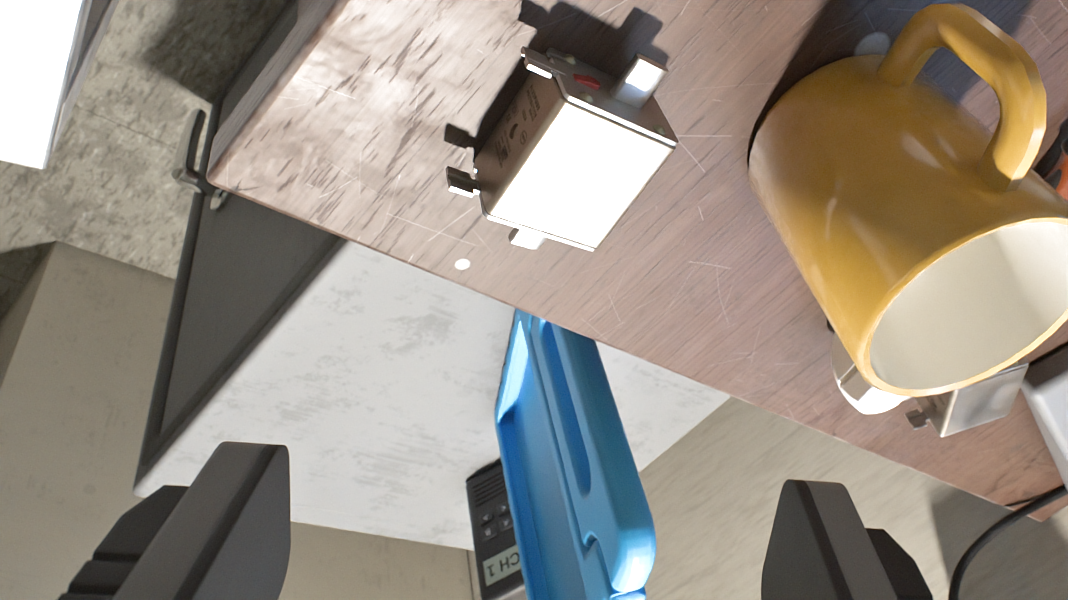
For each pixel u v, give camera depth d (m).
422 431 0.648
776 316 0.377
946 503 0.743
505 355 0.617
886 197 0.237
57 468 0.861
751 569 0.853
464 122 0.259
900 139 0.248
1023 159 0.217
